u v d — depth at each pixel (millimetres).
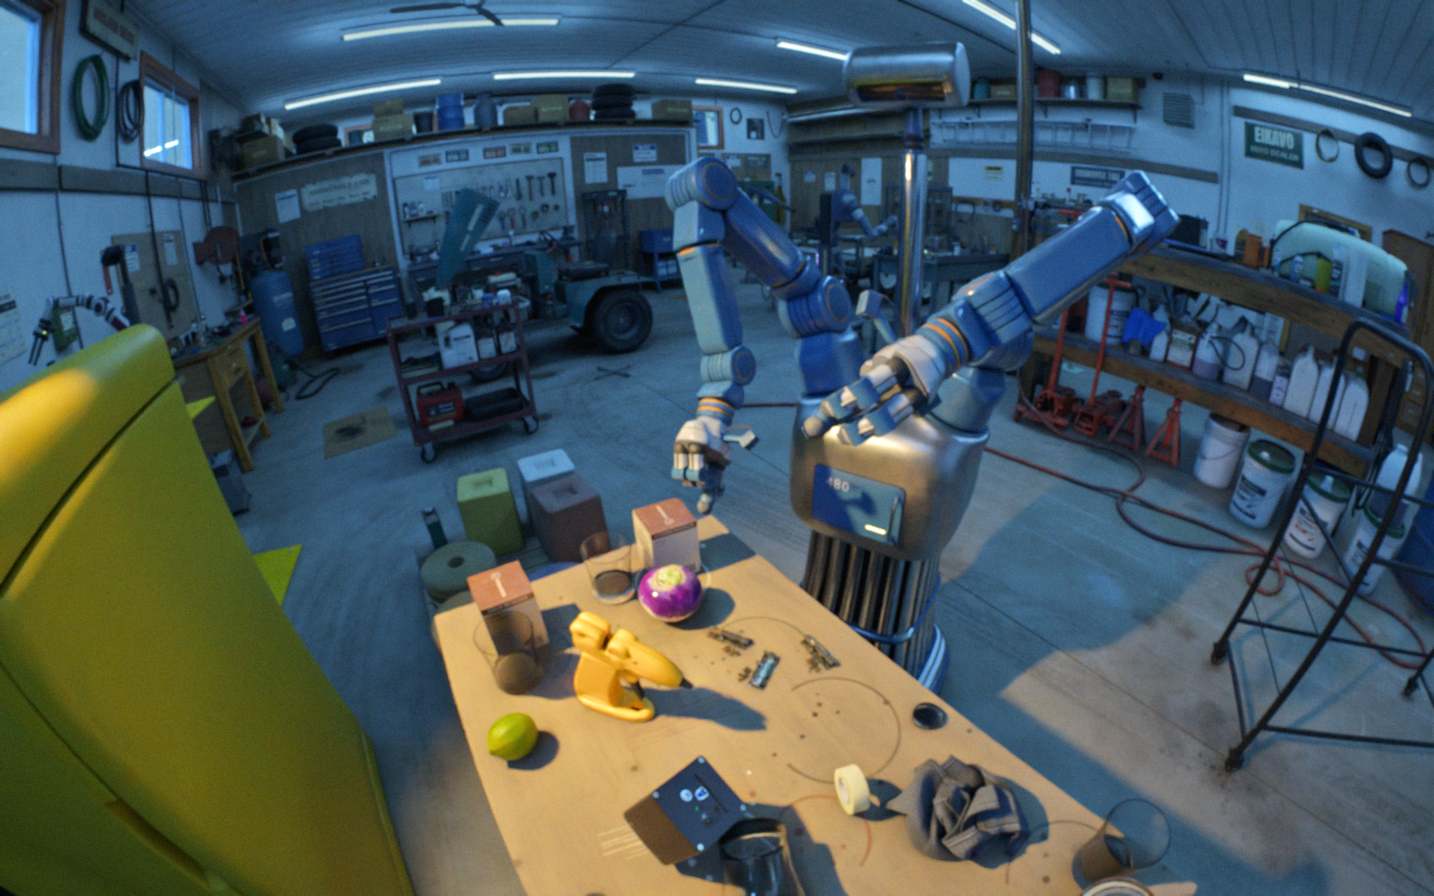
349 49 4206
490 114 5630
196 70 2804
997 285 487
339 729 1035
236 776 482
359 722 1225
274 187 4604
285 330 4744
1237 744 949
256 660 753
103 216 1682
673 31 5745
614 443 3060
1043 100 6027
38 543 245
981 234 8096
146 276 2314
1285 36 2023
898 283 935
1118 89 4975
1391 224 2377
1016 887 377
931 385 454
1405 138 1753
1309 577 1434
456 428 2900
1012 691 1373
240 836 401
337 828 712
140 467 535
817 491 1013
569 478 1921
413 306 2796
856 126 9573
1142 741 1095
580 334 5439
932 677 1272
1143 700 1221
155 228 2447
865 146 9572
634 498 2514
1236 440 2048
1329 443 1521
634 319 4714
